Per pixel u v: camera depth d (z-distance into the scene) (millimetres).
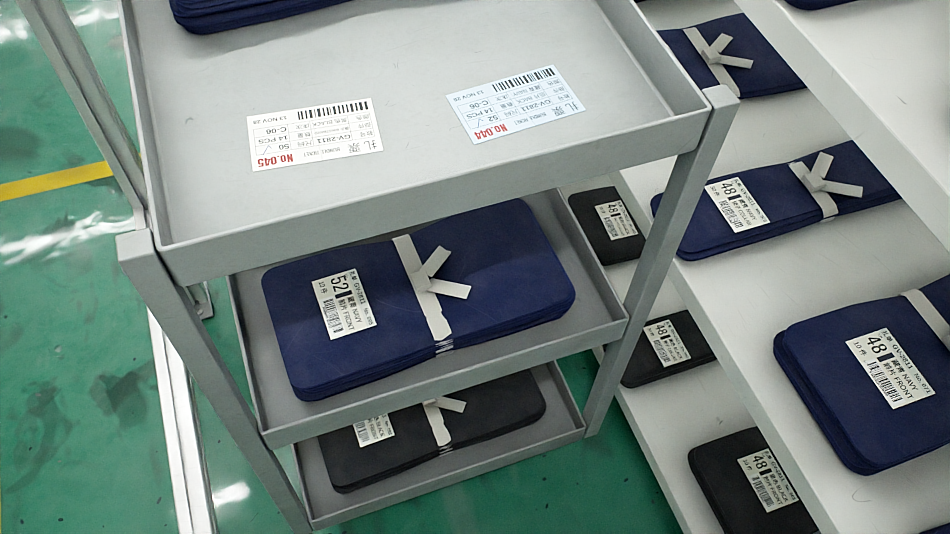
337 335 872
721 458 1158
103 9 2003
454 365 916
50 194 1655
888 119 576
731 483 1137
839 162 1031
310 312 889
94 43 1931
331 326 878
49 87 1839
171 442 1020
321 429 856
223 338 1469
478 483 1323
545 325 950
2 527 1261
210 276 569
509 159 584
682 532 1285
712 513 1164
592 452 1359
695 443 1227
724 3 1256
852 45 623
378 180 626
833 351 834
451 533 1274
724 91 632
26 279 1532
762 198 992
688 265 959
